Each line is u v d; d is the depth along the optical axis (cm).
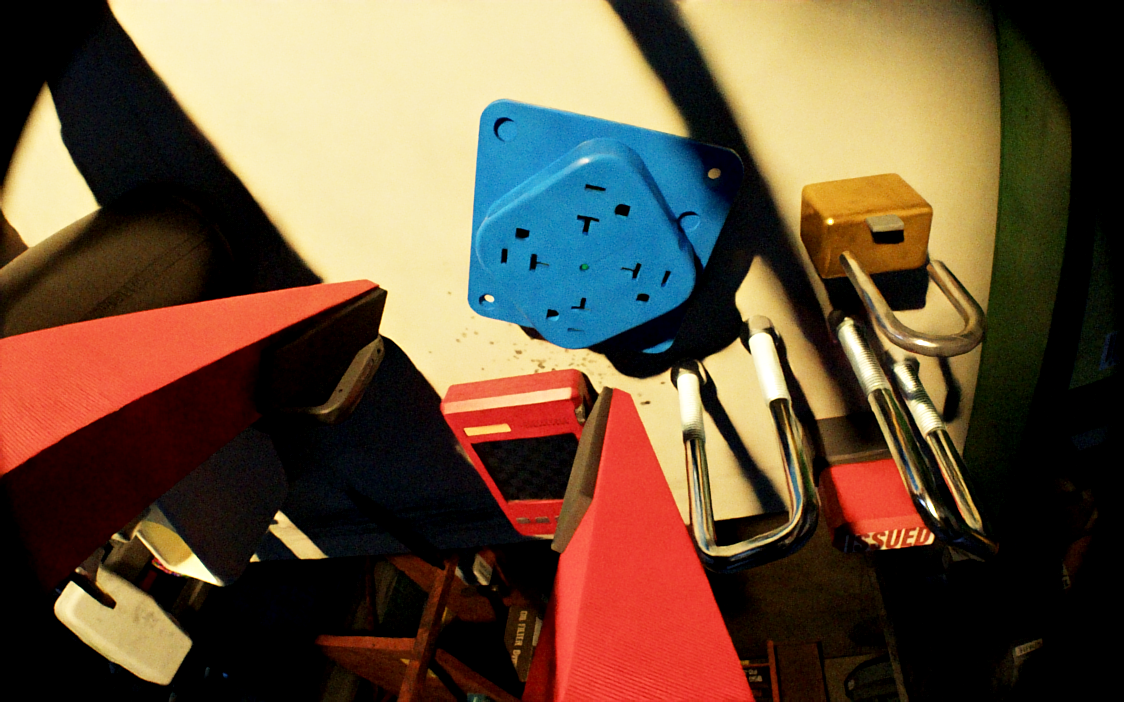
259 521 40.2
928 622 115.2
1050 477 159.5
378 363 30.5
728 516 39.5
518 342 30.6
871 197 19.5
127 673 355.9
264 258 29.0
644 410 32.9
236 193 26.3
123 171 26.2
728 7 18.0
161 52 21.5
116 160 25.7
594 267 20.7
